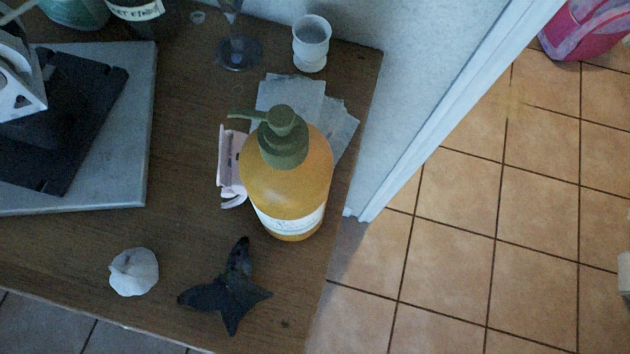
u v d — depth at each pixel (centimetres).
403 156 80.8
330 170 29.6
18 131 39.0
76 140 43.4
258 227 43.7
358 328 123.9
